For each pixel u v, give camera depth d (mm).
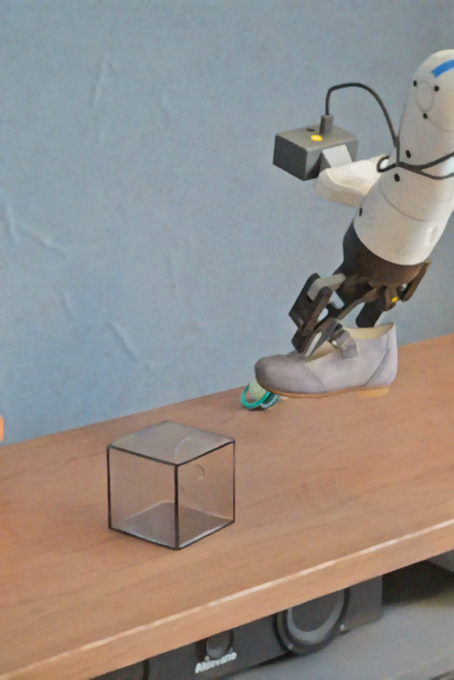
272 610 1343
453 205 1457
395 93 2013
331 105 1955
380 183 1465
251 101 1880
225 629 1316
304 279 1991
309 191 1964
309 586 1363
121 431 1669
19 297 1749
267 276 1954
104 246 1801
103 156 1774
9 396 1770
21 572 1354
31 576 1347
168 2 1780
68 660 1225
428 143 1389
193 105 1831
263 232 1935
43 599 1307
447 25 2041
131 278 1833
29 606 1295
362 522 1451
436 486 1530
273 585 1337
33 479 1547
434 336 2154
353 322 2058
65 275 1779
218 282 1911
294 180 1946
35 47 1692
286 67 1900
